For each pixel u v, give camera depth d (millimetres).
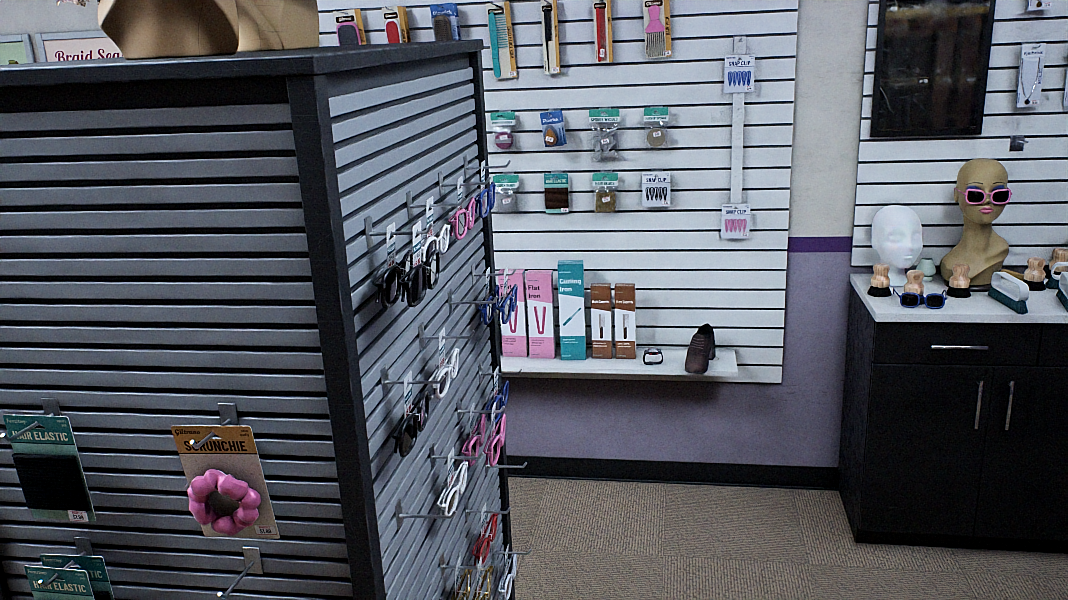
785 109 3024
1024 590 2805
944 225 3067
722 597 2842
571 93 3127
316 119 899
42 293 1033
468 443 1495
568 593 2899
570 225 3278
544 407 3552
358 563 1064
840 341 3265
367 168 1069
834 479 3436
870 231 3104
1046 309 2708
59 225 1001
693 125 3092
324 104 910
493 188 1618
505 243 3342
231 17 1096
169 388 1052
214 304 1006
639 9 3001
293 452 1044
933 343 2760
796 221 3155
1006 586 2829
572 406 3529
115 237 994
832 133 3041
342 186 991
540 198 3265
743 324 3287
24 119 967
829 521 3238
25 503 1145
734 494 3453
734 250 3216
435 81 1360
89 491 1117
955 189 2897
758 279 3224
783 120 3036
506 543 1906
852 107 3004
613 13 3019
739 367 3342
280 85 912
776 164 3086
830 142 3051
